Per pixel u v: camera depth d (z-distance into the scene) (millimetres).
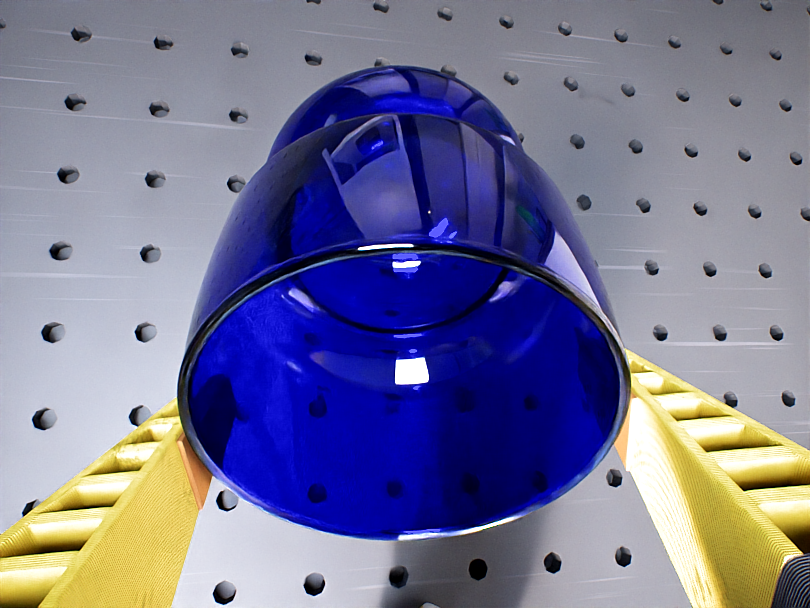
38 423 339
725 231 464
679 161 470
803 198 489
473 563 377
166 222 372
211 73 401
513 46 460
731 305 450
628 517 394
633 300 432
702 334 438
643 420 106
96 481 97
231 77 404
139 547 92
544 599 370
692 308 442
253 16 418
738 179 479
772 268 466
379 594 350
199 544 336
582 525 386
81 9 392
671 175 465
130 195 371
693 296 444
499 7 466
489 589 364
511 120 445
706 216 463
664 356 427
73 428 335
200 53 403
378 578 352
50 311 346
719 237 462
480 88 445
